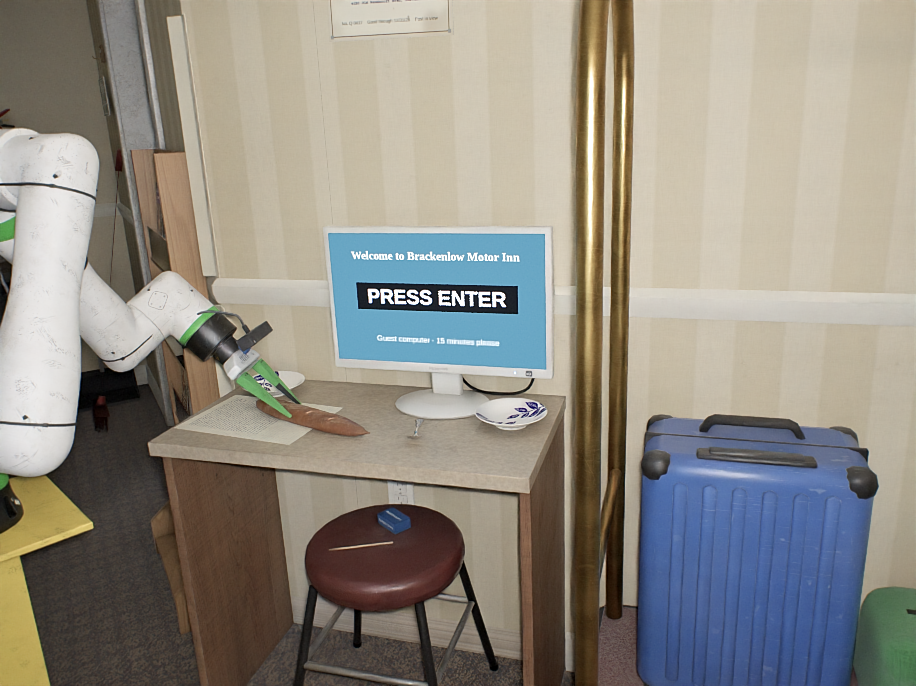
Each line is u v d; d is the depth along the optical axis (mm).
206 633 1759
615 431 1590
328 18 1636
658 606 1374
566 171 1590
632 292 1613
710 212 1533
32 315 1117
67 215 1139
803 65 1413
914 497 1581
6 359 1104
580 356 1064
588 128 970
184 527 1664
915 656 1266
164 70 2066
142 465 3216
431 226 1590
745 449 1287
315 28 1653
